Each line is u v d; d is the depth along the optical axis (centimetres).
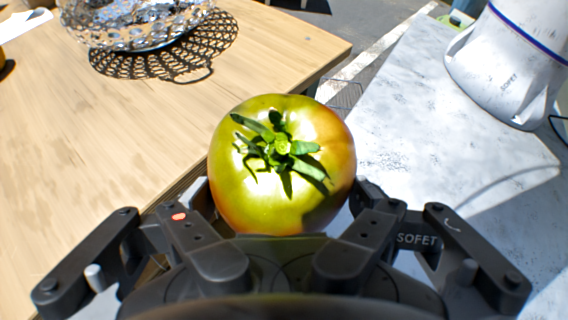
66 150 23.6
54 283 5.2
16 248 17.3
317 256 6.0
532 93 26.7
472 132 27.8
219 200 13.0
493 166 25.3
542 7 19.8
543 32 21.1
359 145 24.2
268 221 12.0
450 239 7.9
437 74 33.6
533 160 27.1
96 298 6.0
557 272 18.8
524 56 24.3
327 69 37.9
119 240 8.2
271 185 12.2
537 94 26.5
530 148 28.3
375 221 8.1
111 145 24.7
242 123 11.7
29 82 28.8
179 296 5.7
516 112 29.7
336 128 13.1
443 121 28.0
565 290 17.8
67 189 21.3
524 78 25.7
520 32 23.3
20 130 24.2
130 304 5.3
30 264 16.9
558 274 18.7
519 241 20.4
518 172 25.4
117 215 9.3
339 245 6.4
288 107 13.2
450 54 35.1
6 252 16.9
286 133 12.6
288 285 6.2
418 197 21.8
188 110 28.4
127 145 24.9
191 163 24.7
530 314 16.5
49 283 5.1
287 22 42.0
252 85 31.7
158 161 24.4
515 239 20.5
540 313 16.5
